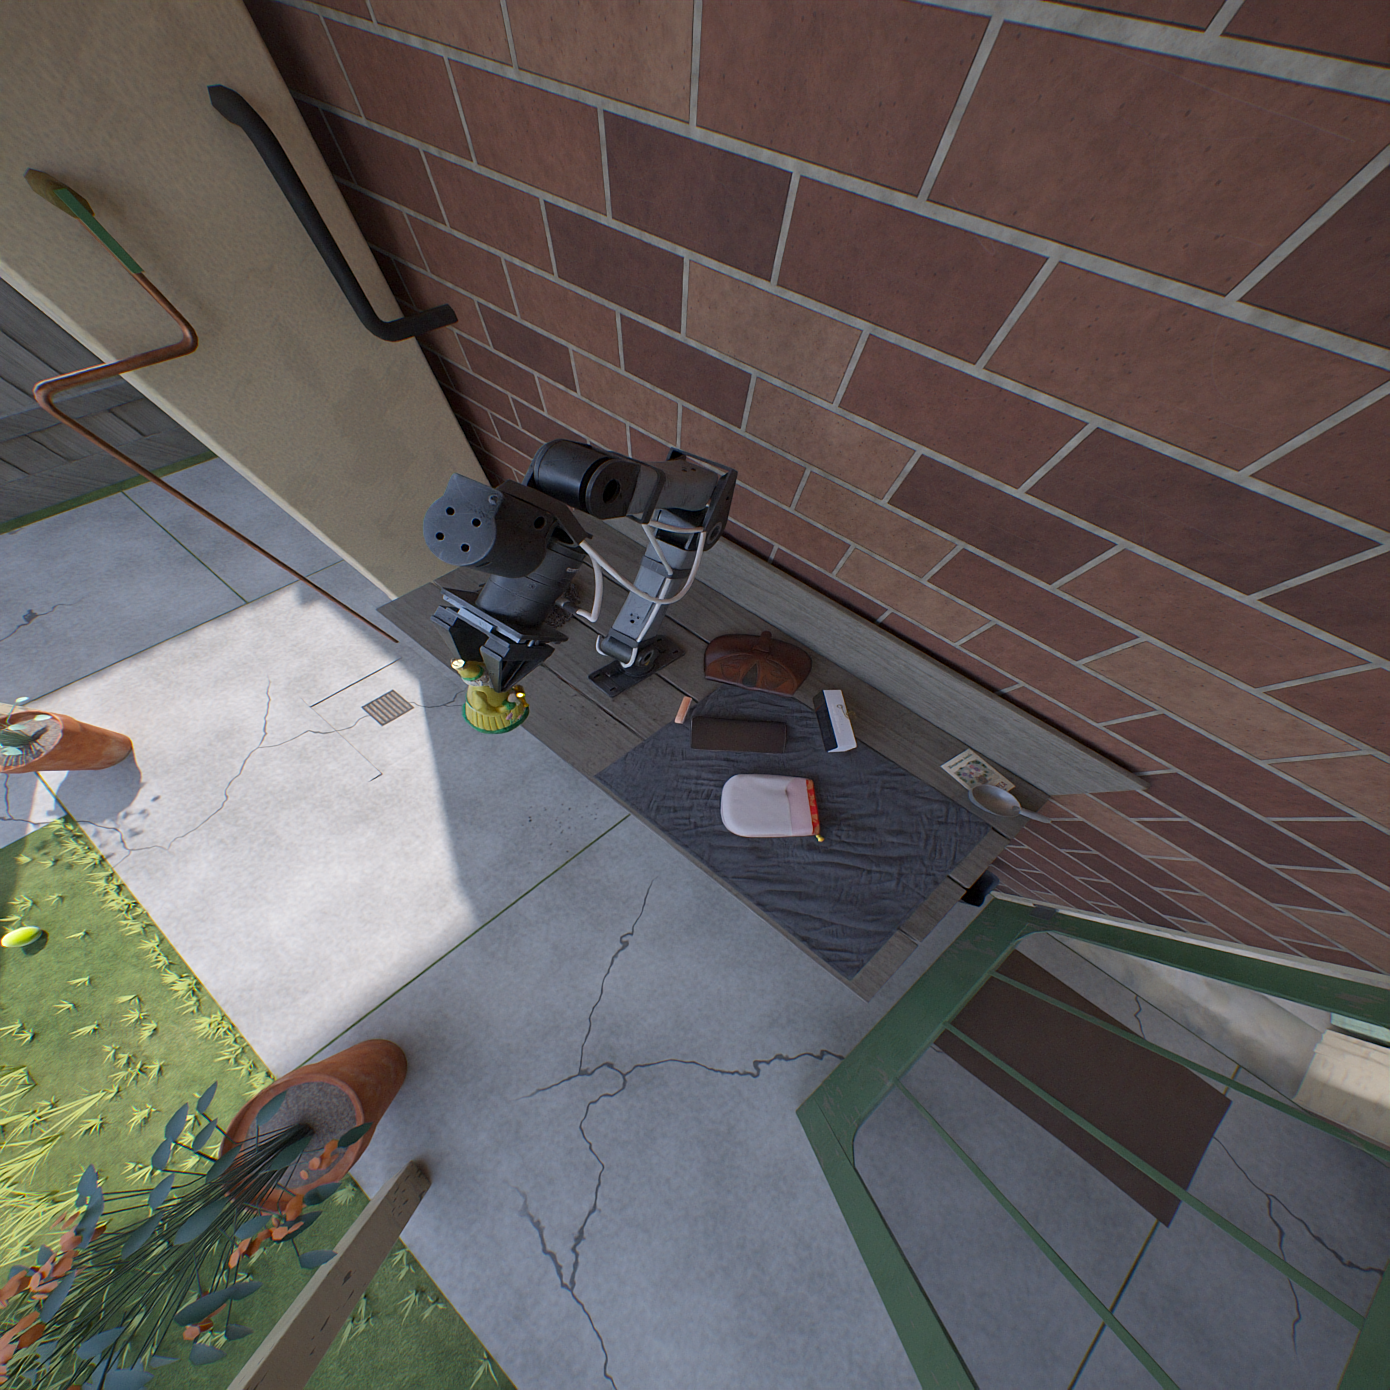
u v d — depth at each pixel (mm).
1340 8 200
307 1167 946
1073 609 504
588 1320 1021
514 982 1296
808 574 747
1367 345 262
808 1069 1235
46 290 552
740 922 1386
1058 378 358
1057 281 317
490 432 1067
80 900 1344
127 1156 1109
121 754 1515
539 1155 1138
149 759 1532
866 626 712
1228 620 417
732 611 903
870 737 795
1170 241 275
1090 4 234
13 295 1546
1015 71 263
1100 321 319
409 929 1343
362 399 853
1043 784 751
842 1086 1158
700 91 355
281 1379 704
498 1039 1237
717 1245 1081
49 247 531
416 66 481
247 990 1263
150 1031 1205
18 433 1770
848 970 638
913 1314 680
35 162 486
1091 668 550
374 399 866
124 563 1882
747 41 319
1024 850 1055
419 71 484
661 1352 1005
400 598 885
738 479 672
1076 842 886
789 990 1314
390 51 486
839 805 740
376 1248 925
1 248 513
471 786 1535
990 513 477
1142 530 404
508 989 1288
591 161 447
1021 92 267
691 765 759
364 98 553
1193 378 313
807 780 744
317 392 801
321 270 685
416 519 1134
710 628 883
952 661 696
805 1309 1042
